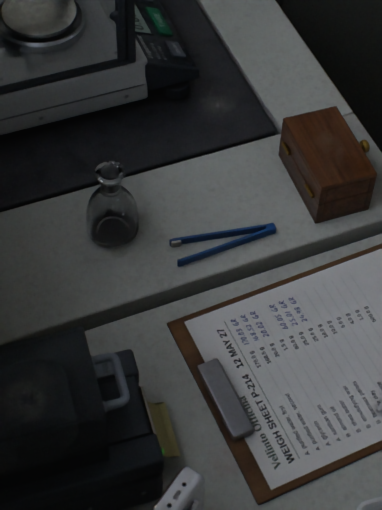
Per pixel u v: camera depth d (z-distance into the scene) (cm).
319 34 205.5
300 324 114.7
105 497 95.7
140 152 130.3
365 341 113.9
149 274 118.1
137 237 121.4
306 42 205.5
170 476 102.4
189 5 149.8
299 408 107.9
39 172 126.8
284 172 130.0
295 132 125.3
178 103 136.5
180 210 124.6
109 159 129.1
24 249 119.0
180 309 115.3
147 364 110.4
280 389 109.1
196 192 126.7
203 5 150.2
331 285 118.5
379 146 242.5
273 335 113.4
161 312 114.8
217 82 139.7
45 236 120.5
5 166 127.0
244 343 112.5
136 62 128.9
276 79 141.0
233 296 117.0
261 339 113.0
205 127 134.0
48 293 115.3
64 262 118.3
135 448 94.9
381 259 121.5
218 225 123.5
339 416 107.6
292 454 104.4
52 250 119.2
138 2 139.7
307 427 106.5
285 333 113.7
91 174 127.2
